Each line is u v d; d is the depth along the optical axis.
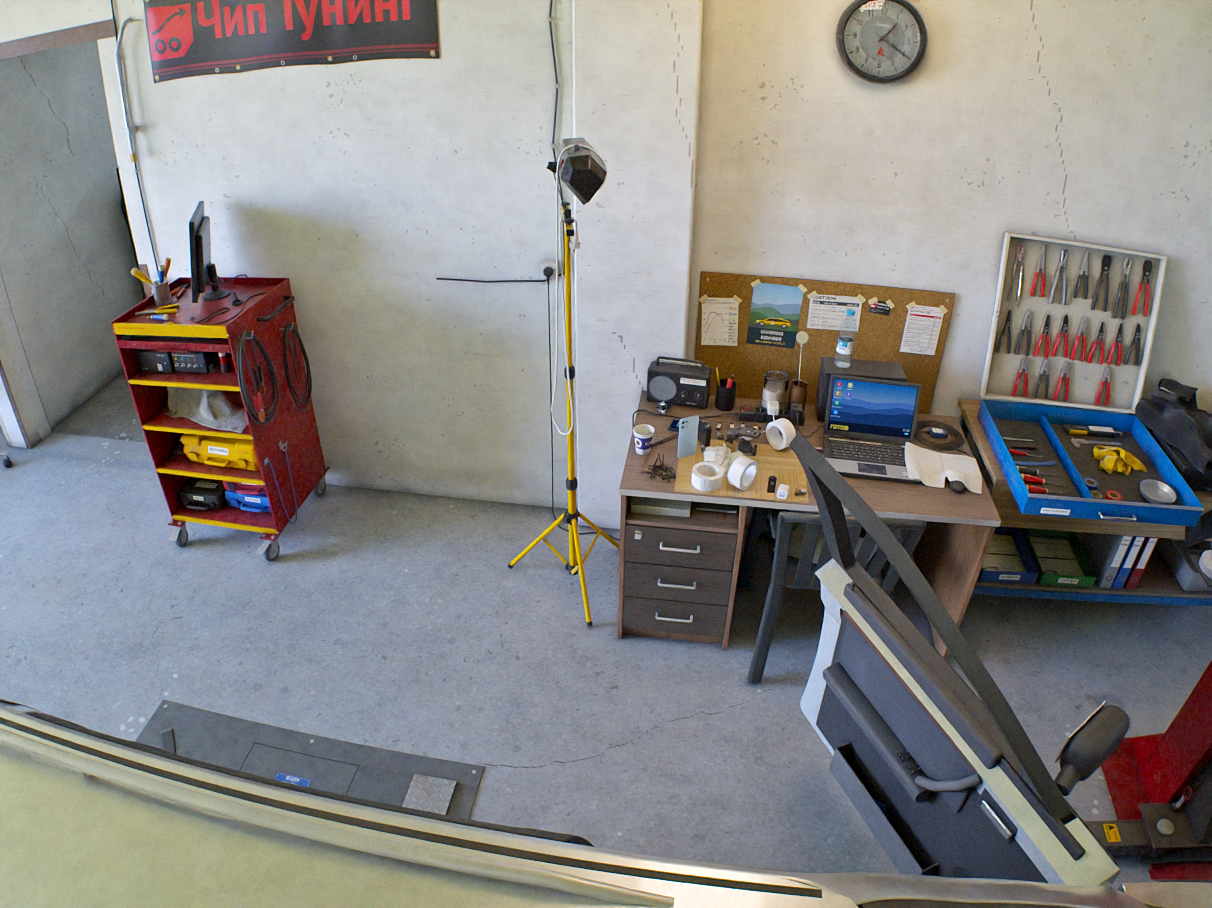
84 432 4.466
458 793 2.497
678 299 3.067
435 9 2.715
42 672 2.819
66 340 4.573
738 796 2.494
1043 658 2.956
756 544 3.197
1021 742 1.444
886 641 1.876
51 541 3.551
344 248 3.303
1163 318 2.864
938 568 3.125
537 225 3.127
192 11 2.797
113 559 3.458
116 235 4.931
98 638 3.014
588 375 3.306
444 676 2.944
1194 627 3.032
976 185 2.754
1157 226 2.678
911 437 2.894
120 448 4.308
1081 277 2.809
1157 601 2.895
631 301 3.102
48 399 4.459
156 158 3.185
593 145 2.797
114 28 2.861
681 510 2.800
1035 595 2.972
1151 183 2.598
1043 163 2.657
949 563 2.988
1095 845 1.319
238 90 2.977
